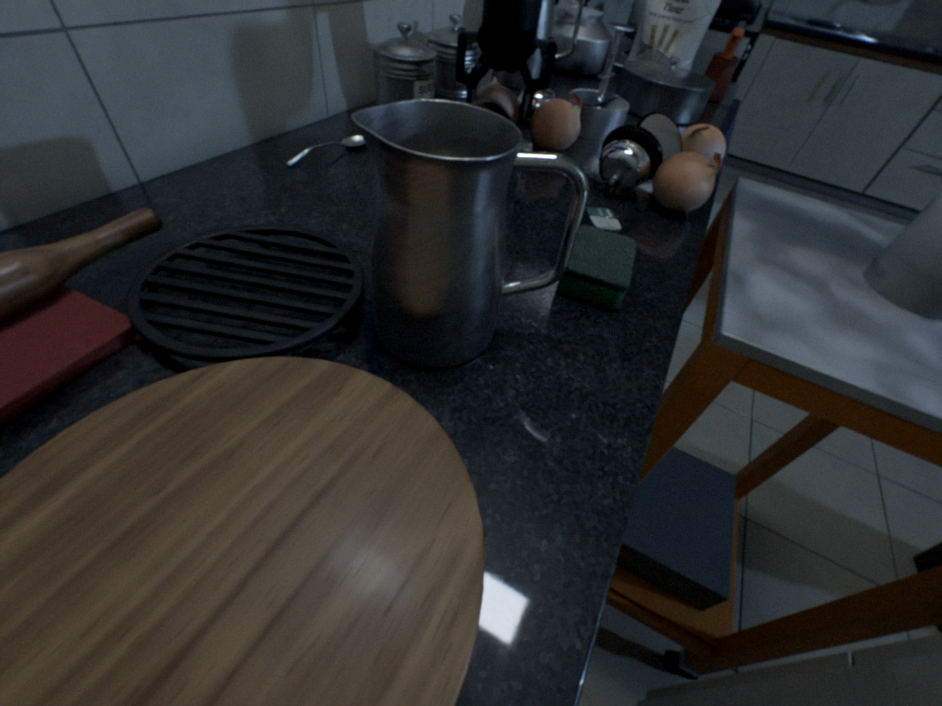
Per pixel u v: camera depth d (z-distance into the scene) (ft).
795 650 2.090
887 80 8.199
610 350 1.226
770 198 1.934
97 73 1.295
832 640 1.898
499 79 2.935
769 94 9.142
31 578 0.590
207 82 1.583
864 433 1.215
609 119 2.339
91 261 1.080
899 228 1.880
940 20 8.598
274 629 0.584
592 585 0.783
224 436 0.771
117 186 1.466
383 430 0.820
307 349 1.088
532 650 0.702
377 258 0.949
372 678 0.561
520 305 1.316
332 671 0.561
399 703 0.547
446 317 0.963
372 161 1.879
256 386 0.853
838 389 1.163
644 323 1.331
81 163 1.352
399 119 0.897
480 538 0.706
